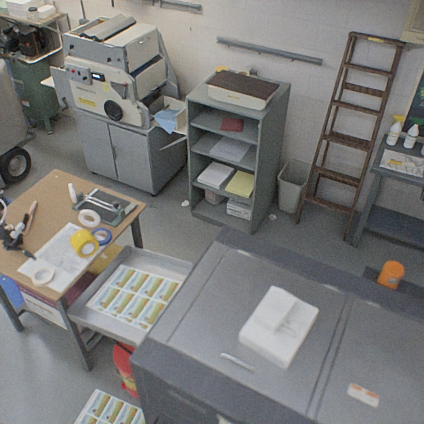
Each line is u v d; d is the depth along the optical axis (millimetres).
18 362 2898
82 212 2488
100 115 3812
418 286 2065
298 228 3870
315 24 3182
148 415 2081
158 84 3743
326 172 3537
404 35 2822
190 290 1982
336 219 3962
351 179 3478
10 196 4138
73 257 2390
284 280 2031
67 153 4667
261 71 3630
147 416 2100
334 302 1944
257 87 3019
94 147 4095
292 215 3994
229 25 3512
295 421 1561
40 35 4405
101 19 3723
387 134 3427
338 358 1744
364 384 1666
